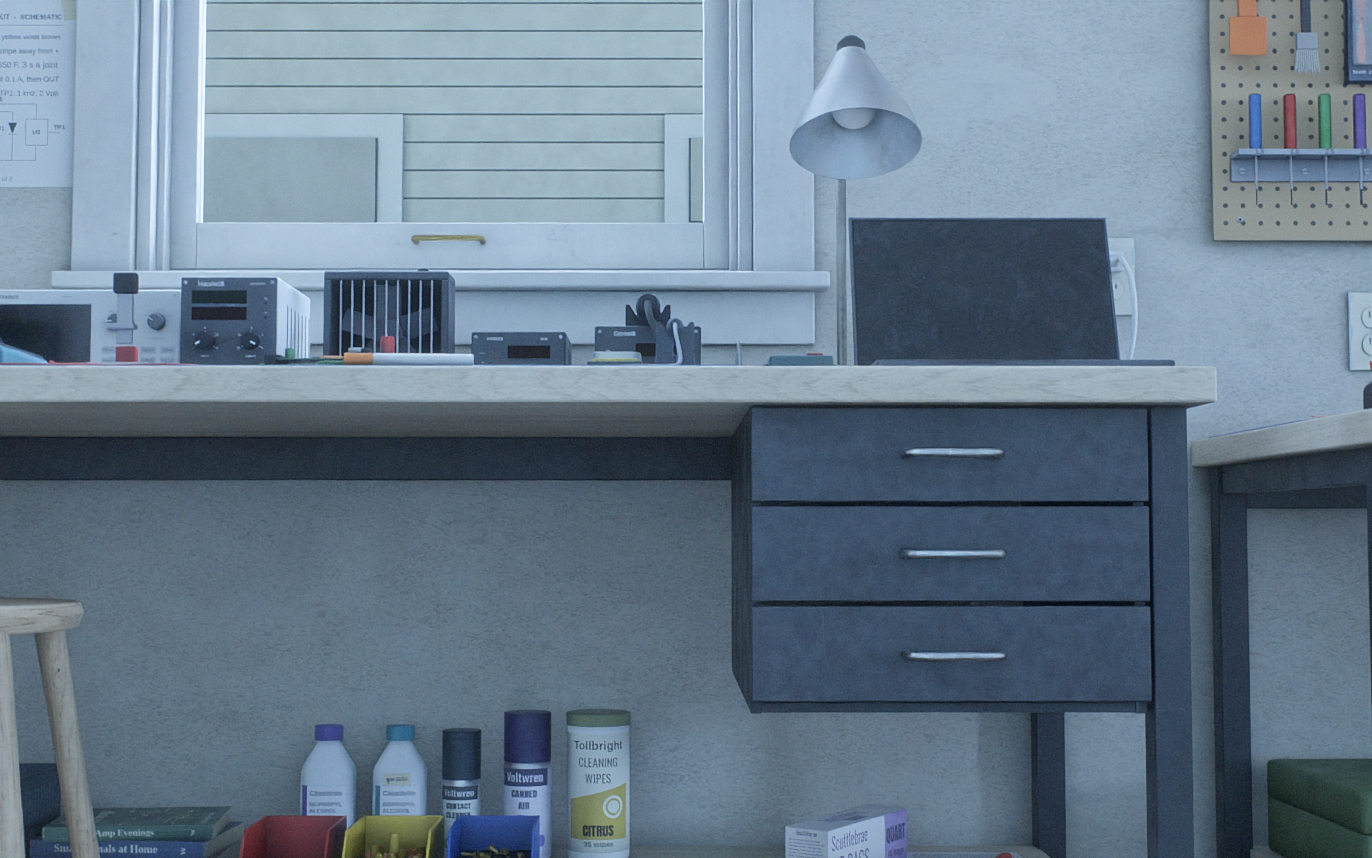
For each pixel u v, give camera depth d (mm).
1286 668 2463
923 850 2372
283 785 2451
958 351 2057
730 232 2529
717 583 2469
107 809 2288
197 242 2558
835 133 2254
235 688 2459
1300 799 2256
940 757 2455
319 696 2459
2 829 1728
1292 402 2485
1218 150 2484
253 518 2473
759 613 1800
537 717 2301
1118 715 2459
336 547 2471
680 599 2467
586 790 2283
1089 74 2512
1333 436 1938
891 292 2085
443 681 2460
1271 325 2492
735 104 2539
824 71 2512
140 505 2474
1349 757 2456
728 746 2456
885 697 1795
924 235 2114
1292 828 2283
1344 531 2475
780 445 1810
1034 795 2401
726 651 2463
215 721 2456
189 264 2556
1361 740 2458
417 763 2306
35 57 2510
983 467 1809
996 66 2513
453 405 1829
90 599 2466
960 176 2503
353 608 2466
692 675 2461
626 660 2462
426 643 2463
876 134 2248
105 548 2470
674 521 2474
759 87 2492
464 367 1784
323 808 2292
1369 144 2484
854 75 2151
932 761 2455
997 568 1803
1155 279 2495
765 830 2449
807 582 1802
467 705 2458
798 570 1803
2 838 1727
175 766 2452
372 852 2143
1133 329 2378
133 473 2411
